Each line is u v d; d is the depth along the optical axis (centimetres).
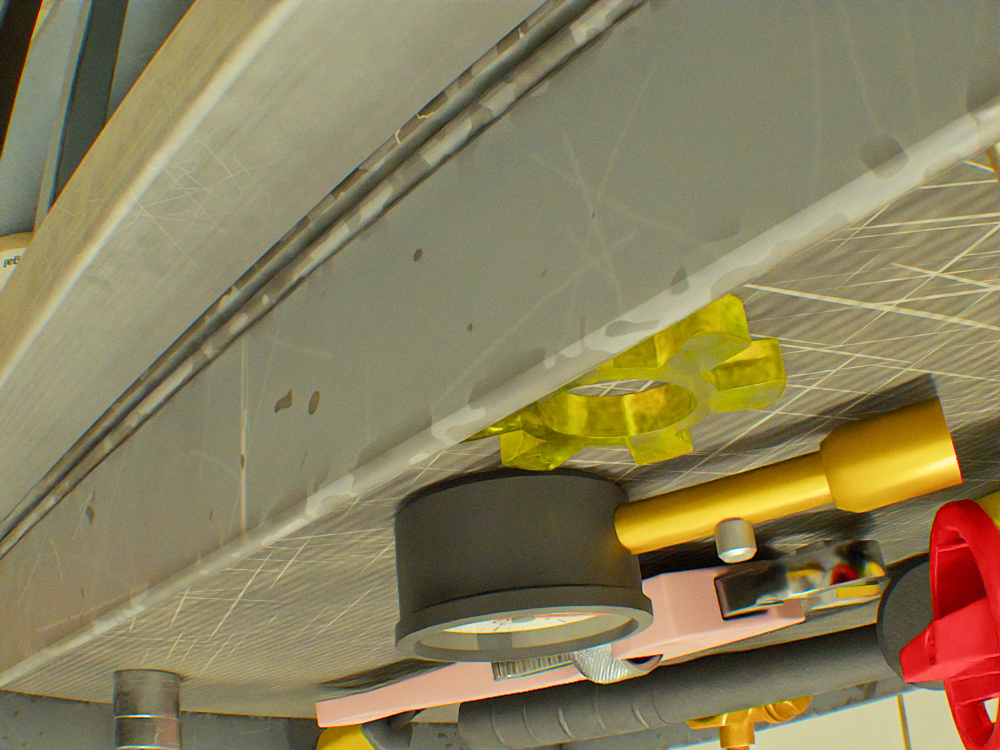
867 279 15.3
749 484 20.1
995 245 14.7
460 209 11.4
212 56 11.7
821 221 7.7
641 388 18.1
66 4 96.0
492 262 10.7
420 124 12.6
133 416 18.0
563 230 9.9
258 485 13.5
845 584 25.9
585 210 9.7
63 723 44.3
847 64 7.7
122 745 36.7
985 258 15.0
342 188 13.8
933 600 24.5
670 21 9.4
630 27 9.9
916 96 7.1
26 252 16.9
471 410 10.4
